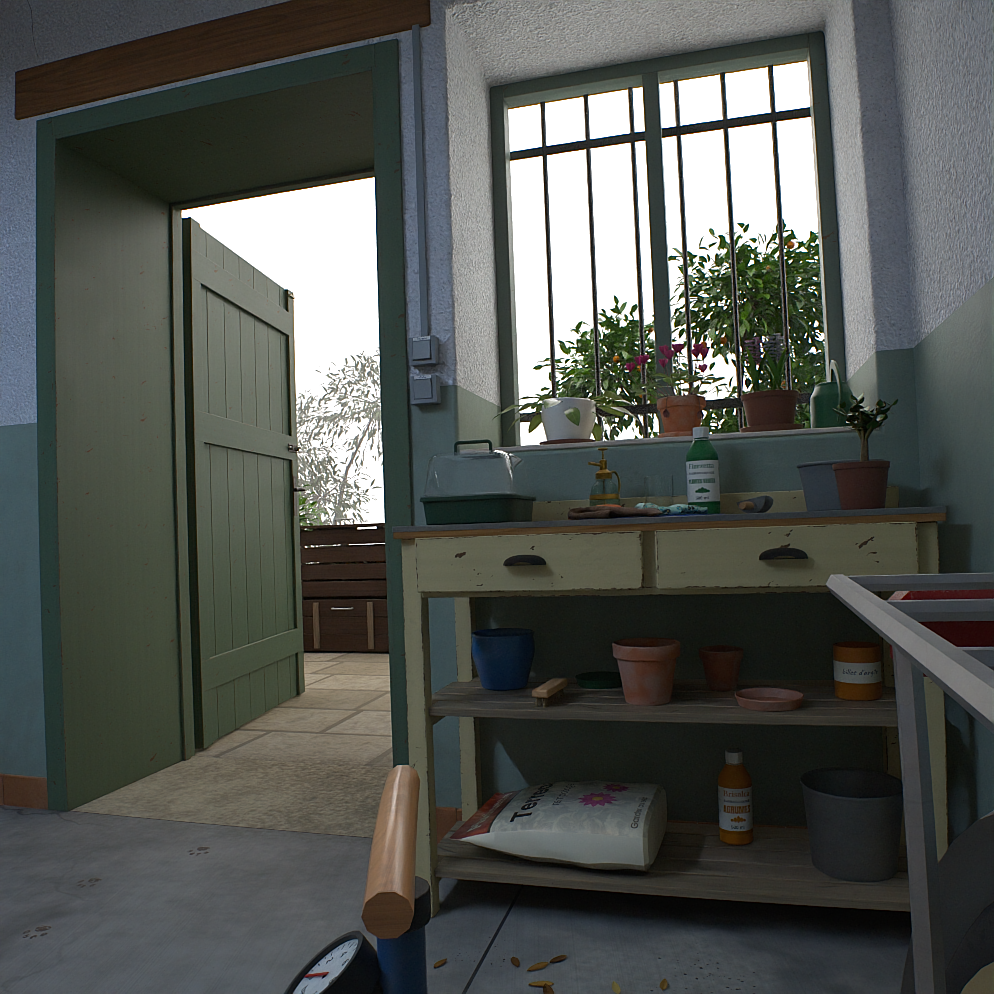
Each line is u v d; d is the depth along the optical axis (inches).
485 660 71.41
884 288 70.98
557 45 90.47
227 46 88.81
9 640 96.27
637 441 76.66
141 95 91.83
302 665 159.41
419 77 82.62
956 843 13.00
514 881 64.01
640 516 62.68
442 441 81.81
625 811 64.34
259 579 142.50
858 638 71.17
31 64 96.91
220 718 125.75
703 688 69.47
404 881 17.25
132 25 92.93
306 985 21.09
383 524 209.32
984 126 48.93
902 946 57.54
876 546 56.12
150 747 107.61
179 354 116.47
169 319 115.23
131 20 92.98
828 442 72.09
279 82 86.97
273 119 93.41
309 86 86.68
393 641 82.42
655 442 76.23
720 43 90.82
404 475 82.35
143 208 110.42
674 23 86.85
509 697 68.87
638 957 58.07
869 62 71.48
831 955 56.94
